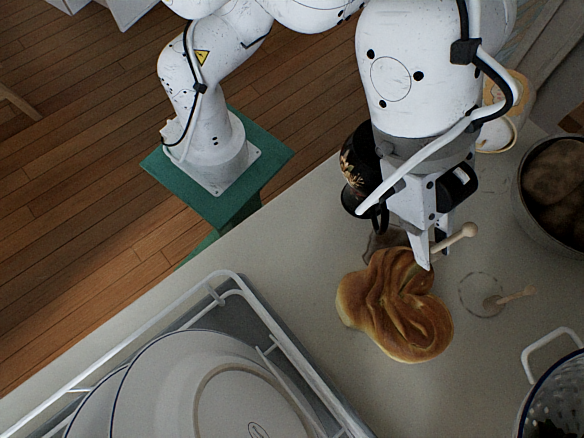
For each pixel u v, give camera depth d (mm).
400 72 240
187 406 332
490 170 634
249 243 581
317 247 580
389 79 247
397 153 287
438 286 561
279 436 381
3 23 1952
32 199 1597
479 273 569
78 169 1652
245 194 760
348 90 1831
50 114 1754
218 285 556
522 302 554
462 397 507
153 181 1637
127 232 1551
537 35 1281
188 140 606
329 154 1699
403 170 263
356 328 517
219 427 340
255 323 530
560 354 529
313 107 1791
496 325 542
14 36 1921
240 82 1838
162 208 1592
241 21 548
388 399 505
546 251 583
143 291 1465
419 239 359
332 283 560
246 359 435
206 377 367
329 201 608
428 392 509
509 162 640
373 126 296
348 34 1962
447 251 400
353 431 464
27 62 1862
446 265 573
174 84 540
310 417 413
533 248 585
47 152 1681
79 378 389
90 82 1824
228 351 436
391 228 593
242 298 545
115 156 1679
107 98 1792
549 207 562
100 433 319
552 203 554
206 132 644
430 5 219
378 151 288
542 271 572
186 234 1552
